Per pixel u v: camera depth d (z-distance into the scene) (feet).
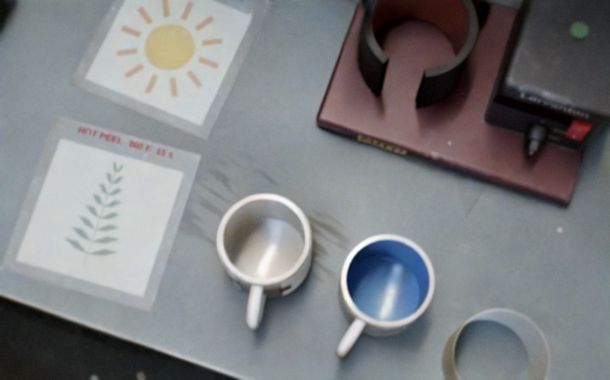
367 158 3.296
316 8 3.429
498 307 3.174
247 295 3.184
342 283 2.880
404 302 3.159
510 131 3.216
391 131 3.217
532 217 3.247
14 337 6.082
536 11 2.930
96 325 3.161
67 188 3.268
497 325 3.160
